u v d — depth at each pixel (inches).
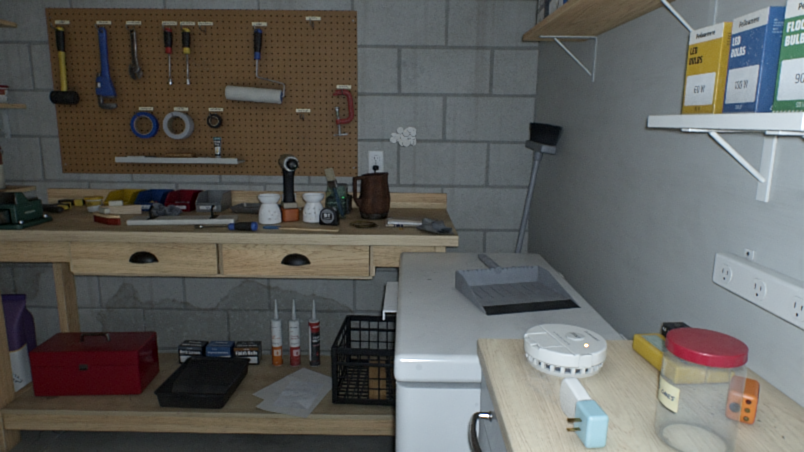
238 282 98.75
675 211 44.04
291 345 95.00
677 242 43.65
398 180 95.05
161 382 89.27
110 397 84.22
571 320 47.52
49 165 94.70
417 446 41.26
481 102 92.34
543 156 86.91
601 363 32.86
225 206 91.29
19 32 90.43
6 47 90.94
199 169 93.85
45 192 95.63
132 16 89.01
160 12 88.88
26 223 74.33
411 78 91.66
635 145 51.94
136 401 83.15
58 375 83.59
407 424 40.95
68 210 88.75
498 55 90.86
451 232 74.56
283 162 78.13
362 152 94.09
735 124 25.83
